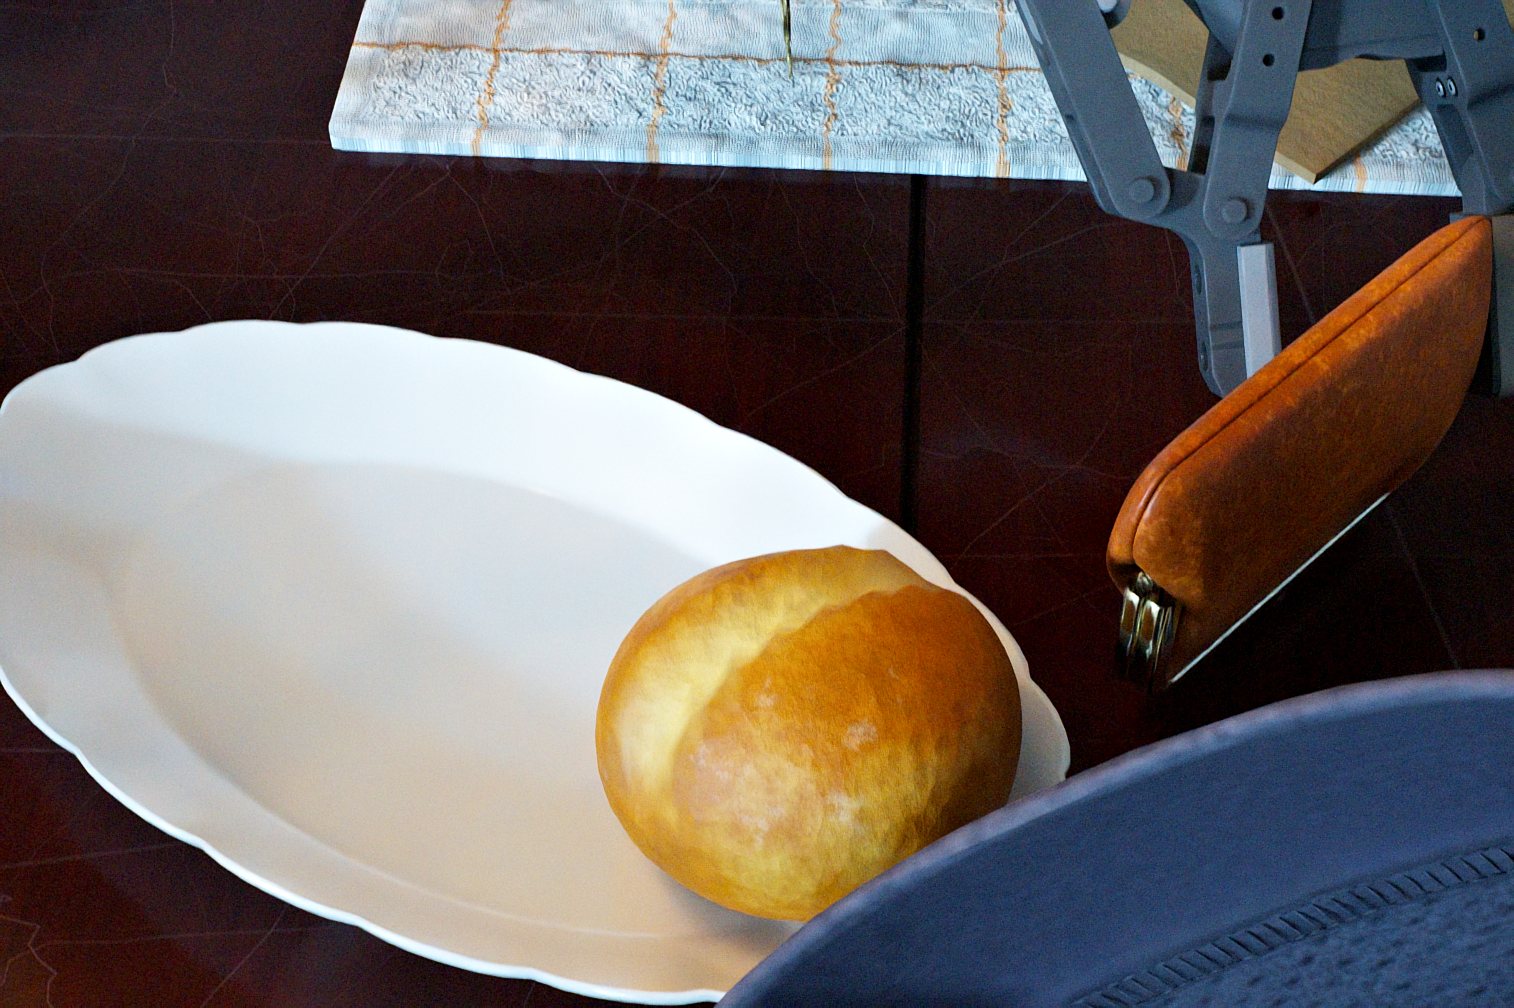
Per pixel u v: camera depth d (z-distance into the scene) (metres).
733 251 0.549
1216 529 0.402
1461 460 0.502
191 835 0.407
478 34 0.600
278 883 0.400
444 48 0.596
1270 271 0.447
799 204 0.561
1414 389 0.432
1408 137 0.570
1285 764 0.280
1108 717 0.456
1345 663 0.465
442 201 0.562
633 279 0.543
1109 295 0.538
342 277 0.544
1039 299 0.538
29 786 0.447
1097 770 0.275
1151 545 0.398
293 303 0.538
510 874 0.424
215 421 0.492
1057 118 0.576
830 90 0.584
